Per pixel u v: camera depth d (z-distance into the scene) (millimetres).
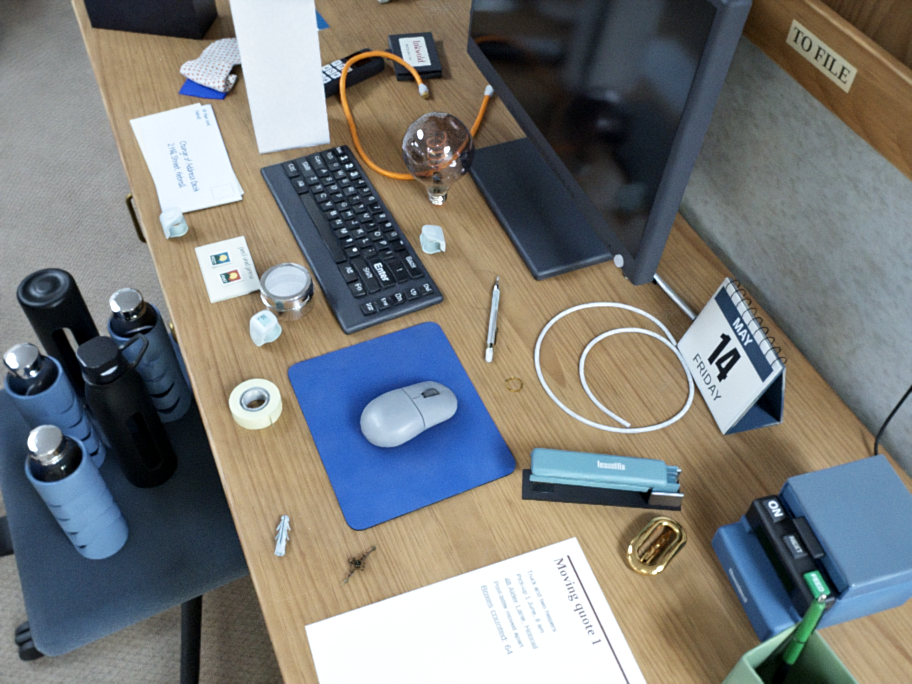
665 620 841
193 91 1355
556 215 1175
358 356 1032
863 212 923
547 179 1221
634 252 968
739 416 954
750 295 1112
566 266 1118
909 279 893
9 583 1627
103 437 1326
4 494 1274
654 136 880
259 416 958
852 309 983
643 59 867
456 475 933
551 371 1029
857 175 915
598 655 818
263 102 1206
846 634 836
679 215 1203
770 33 864
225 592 1624
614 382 1020
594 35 941
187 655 1443
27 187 2317
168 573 1191
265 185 1226
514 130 1314
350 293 1084
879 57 752
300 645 820
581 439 970
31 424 1171
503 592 855
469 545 887
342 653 814
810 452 965
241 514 904
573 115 1024
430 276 1107
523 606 846
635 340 1061
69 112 2522
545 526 902
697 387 1018
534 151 1259
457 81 1390
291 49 1157
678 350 1052
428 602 847
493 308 1078
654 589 861
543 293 1107
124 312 1162
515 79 1145
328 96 1349
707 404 1003
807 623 729
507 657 815
